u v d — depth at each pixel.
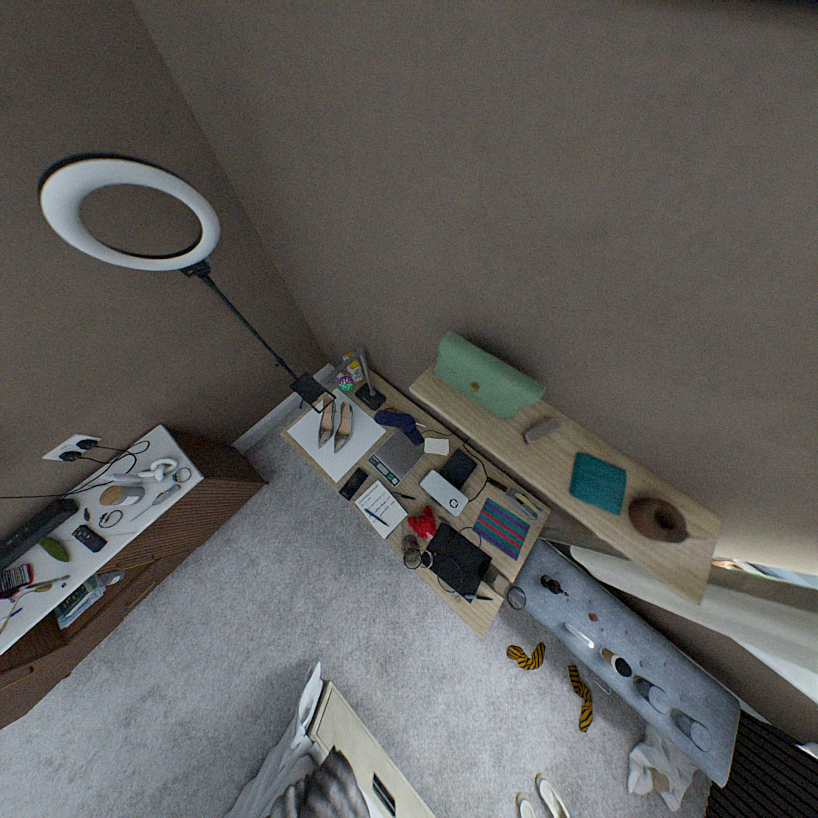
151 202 0.699
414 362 0.870
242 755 1.166
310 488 1.695
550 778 1.151
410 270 0.537
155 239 0.754
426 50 0.263
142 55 0.546
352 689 1.272
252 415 1.629
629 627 1.058
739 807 1.050
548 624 1.059
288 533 1.576
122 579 1.137
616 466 0.496
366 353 1.153
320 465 1.028
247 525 1.591
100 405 0.916
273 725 1.211
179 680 1.273
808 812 0.928
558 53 0.210
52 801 1.090
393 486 0.979
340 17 0.291
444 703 1.256
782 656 0.456
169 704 1.234
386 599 1.438
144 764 1.146
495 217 0.342
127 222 0.688
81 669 1.282
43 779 1.117
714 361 0.294
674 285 0.269
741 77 0.167
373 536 1.577
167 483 1.020
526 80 0.233
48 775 1.123
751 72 0.163
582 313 0.358
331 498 1.670
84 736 1.179
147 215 0.709
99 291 0.730
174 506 1.023
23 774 1.121
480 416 0.539
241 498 1.431
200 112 0.629
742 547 0.475
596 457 0.504
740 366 0.281
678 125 0.197
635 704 0.957
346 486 0.988
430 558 0.870
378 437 1.085
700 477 0.425
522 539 0.926
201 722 1.210
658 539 0.418
